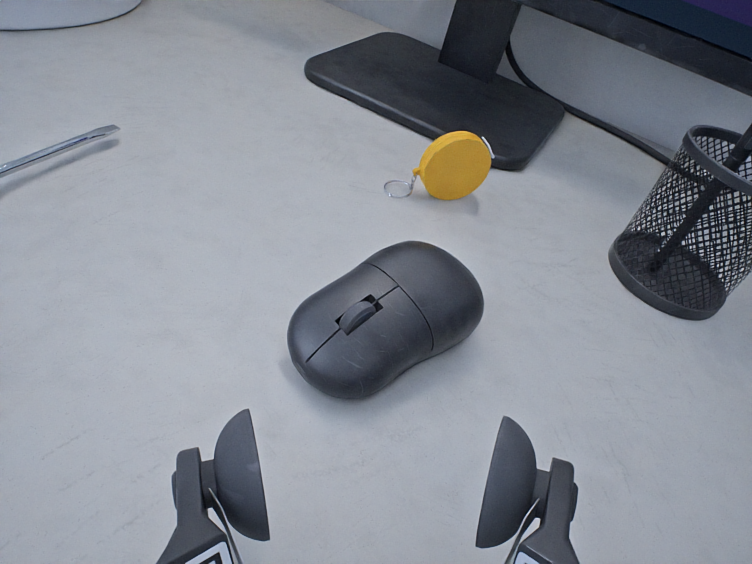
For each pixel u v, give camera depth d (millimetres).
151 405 212
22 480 180
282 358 244
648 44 378
